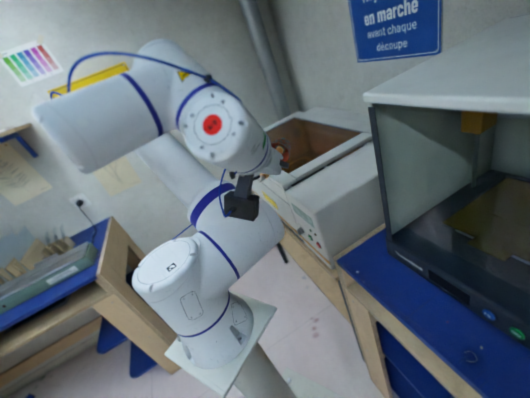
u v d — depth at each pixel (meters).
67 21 1.341
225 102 0.366
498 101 0.329
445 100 0.386
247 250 0.635
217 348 0.635
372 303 0.782
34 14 1.289
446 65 0.491
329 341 1.474
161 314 0.577
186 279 0.547
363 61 1.221
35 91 1.388
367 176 0.865
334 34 1.305
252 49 1.734
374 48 1.132
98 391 1.719
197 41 1.593
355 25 1.159
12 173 1.472
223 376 0.629
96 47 1.419
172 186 0.732
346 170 0.940
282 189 0.986
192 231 2.043
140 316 1.390
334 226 0.866
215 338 0.630
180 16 1.515
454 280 0.569
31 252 1.492
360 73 1.284
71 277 1.277
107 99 0.351
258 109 1.899
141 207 1.820
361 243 0.833
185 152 0.763
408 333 0.684
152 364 1.587
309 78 1.688
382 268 0.733
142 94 0.371
